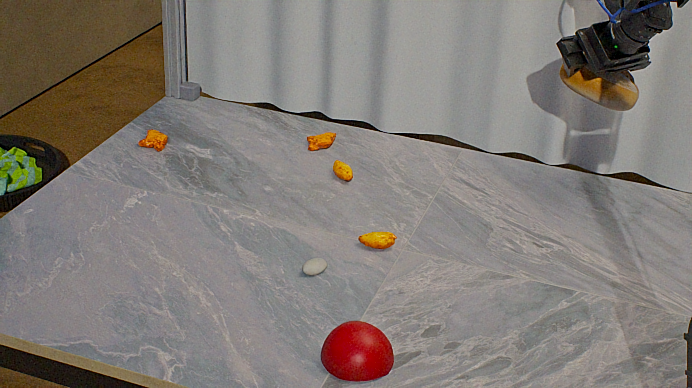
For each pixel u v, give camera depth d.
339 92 1.834
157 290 1.355
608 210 1.609
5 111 3.669
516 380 1.226
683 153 1.651
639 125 1.687
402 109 1.801
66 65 3.967
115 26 4.241
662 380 1.240
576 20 1.615
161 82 4.029
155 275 1.386
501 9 1.651
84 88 3.941
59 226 1.486
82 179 1.614
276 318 1.313
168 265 1.409
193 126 1.804
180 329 1.283
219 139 1.764
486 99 1.735
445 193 1.632
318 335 1.286
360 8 1.754
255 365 1.227
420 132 1.823
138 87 3.975
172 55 1.874
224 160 1.695
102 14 4.129
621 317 1.353
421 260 1.452
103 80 4.019
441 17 1.715
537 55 1.681
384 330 1.302
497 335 1.304
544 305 1.368
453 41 1.730
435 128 1.819
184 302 1.334
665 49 1.610
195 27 1.882
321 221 1.535
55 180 1.607
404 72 1.766
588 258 1.479
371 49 1.783
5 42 3.585
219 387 1.188
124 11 4.282
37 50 3.770
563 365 1.256
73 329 1.272
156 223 1.506
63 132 3.595
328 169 1.685
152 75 4.087
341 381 1.209
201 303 1.334
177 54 1.862
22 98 3.748
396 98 1.789
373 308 1.343
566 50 1.457
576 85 1.510
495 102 1.726
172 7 1.819
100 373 1.229
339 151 1.745
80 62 4.054
